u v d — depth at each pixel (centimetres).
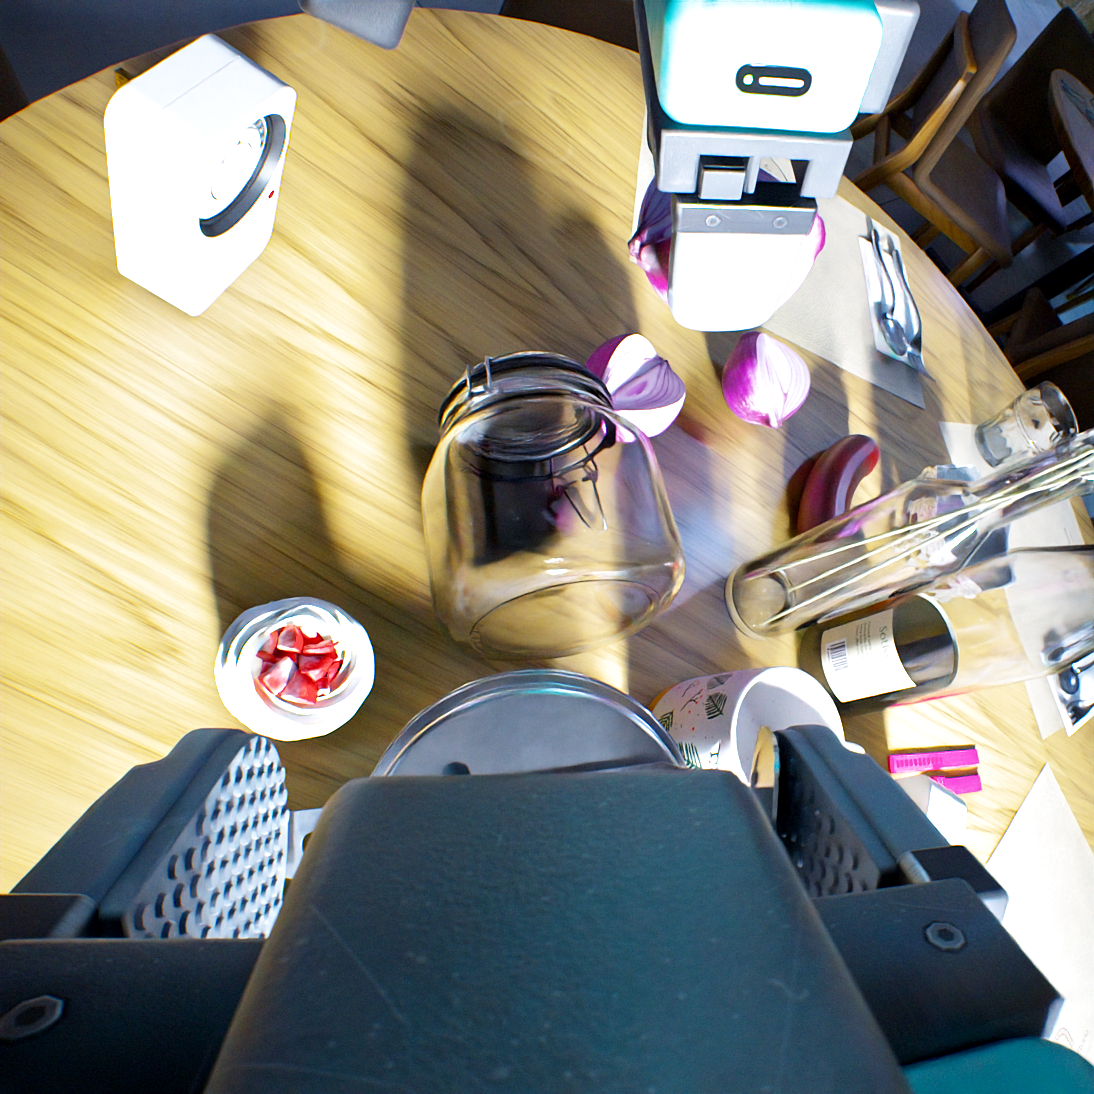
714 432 55.3
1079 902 67.1
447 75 49.1
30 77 88.3
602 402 37.6
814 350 67.4
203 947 5.2
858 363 71.7
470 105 49.7
